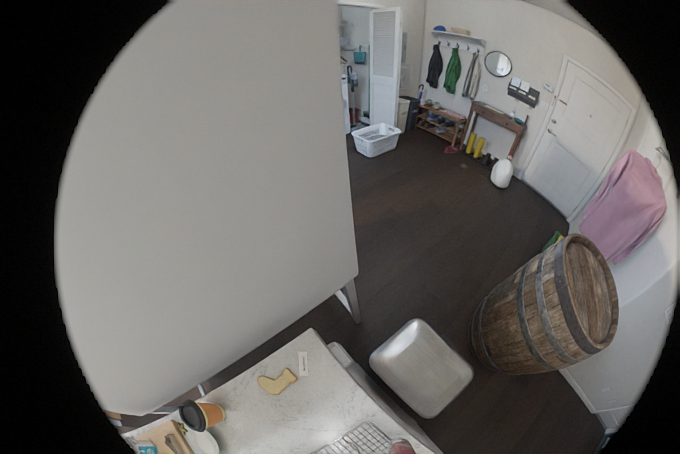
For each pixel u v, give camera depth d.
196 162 0.132
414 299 1.361
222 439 0.207
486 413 0.827
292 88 0.150
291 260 0.343
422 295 1.376
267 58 0.108
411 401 0.504
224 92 0.107
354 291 0.743
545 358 0.482
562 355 0.405
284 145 0.194
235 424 0.247
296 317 0.518
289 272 0.362
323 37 0.119
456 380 0.530
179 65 0.054
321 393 0.325
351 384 0.340
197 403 0.202
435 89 2.410
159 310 0.172
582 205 1.496
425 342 0.620
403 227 1.723
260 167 0.192
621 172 0.327
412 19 1.432
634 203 0.287
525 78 1.242
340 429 0.277
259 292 0.335
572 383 0.712
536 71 1.046
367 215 1.802
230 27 0.058
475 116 2.192
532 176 2.042
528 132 1.724
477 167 2.321
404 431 0.273
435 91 2.438
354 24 1.617
